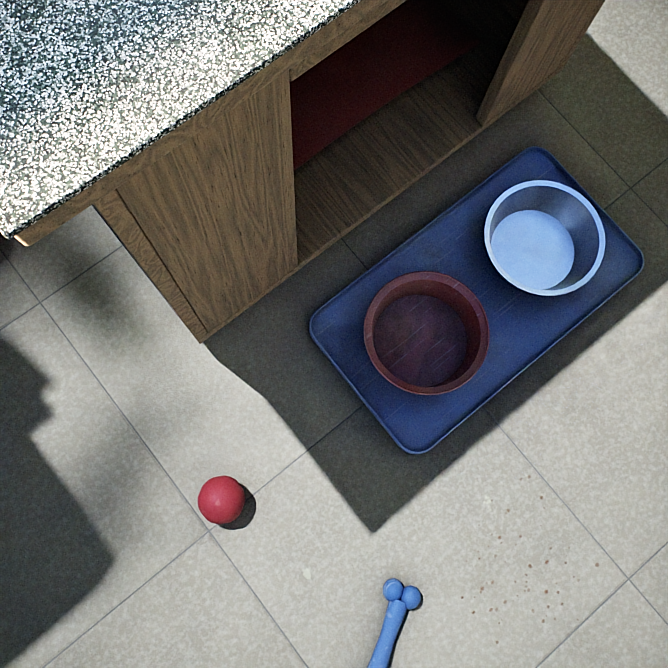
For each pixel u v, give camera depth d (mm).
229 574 868
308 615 862
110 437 901
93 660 840
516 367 941
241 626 855
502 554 889
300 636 856
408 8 942
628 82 1058
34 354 922
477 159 1017
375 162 940
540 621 873
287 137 565
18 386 911
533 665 861
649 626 878
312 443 911
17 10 334
